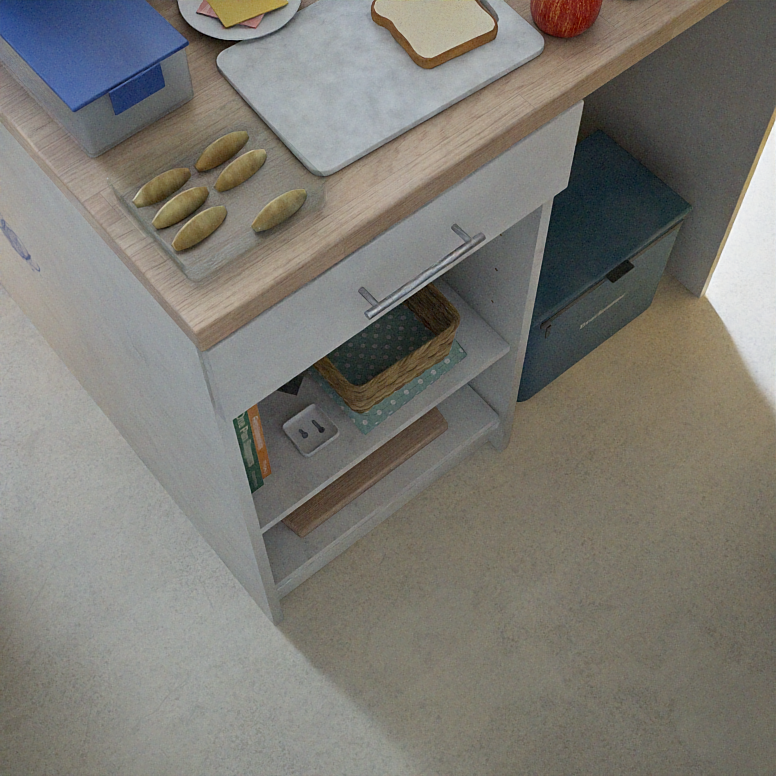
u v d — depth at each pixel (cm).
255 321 115.1
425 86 123.1
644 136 204.5
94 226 118.5
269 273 112.9
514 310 168.2
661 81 192.5
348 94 122.6
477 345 175.5
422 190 118.7
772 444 205.1
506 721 182.4
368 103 122.0
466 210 128.1
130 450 205.3
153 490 201.6
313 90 122.9
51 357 214.5
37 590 193.1
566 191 196.2
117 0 119.5
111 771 179.1
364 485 186.6
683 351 214.3
